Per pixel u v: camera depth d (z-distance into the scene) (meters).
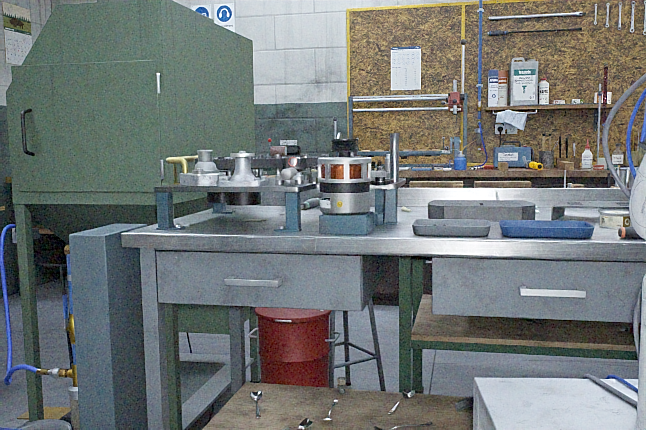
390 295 4.222
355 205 1.469
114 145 2.035
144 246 1.541
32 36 4.919
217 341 3.550
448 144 4.593
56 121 2.067
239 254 1.526
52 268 5.187
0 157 4.598
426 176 4.035
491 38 4.453
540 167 3.901
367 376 2.993
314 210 2.000
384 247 1.420
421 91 4.591
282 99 4.829
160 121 2.000
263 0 4.775
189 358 2.924
